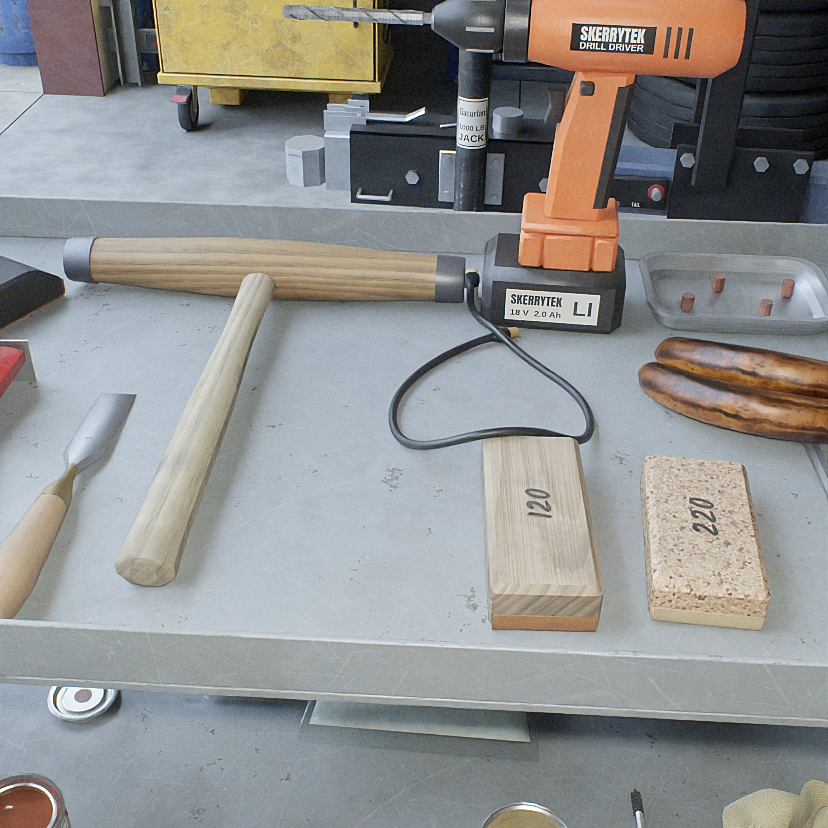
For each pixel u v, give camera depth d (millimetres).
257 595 621
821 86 3224
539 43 745
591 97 768
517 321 853
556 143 795
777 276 928
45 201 962
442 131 2062
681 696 550
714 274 906
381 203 2131
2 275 852
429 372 811
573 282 831
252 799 922
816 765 957
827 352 841
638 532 669
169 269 875
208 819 906
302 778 939
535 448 684
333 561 645
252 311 824
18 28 3852
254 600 618
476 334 856
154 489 657
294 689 564
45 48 3651
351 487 701
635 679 545
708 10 721
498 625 596
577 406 778
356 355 829
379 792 929
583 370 816
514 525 624
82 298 895
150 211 962
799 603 621
